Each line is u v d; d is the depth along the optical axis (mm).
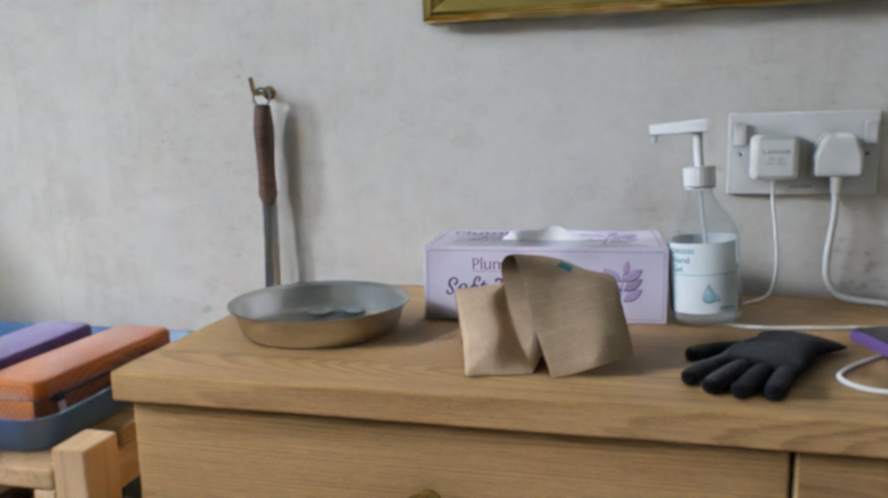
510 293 584
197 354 637
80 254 1025
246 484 599
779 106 789
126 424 750
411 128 886
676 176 825
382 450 566
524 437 537
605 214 850
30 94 1001
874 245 790
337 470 578
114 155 986
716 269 670
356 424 567
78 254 1026
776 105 789
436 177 889
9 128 1017
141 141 973
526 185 865
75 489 648
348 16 881
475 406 529
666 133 689
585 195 852
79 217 1015
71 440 663
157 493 621
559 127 846
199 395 581
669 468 516
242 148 941
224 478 603
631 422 505
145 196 986
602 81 826
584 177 848
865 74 765
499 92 855
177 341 678
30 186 1025
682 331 675
